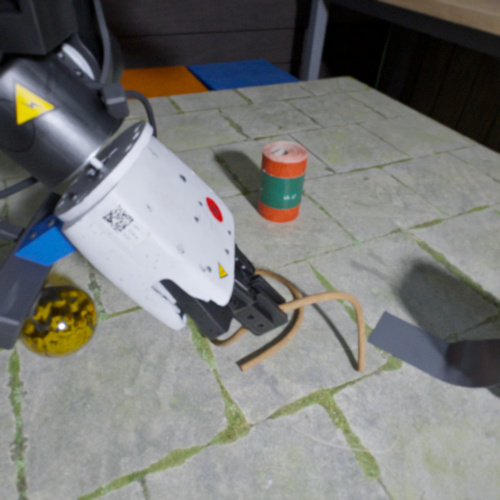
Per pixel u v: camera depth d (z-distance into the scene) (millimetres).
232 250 277
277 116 846
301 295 454
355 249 521
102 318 415
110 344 391
